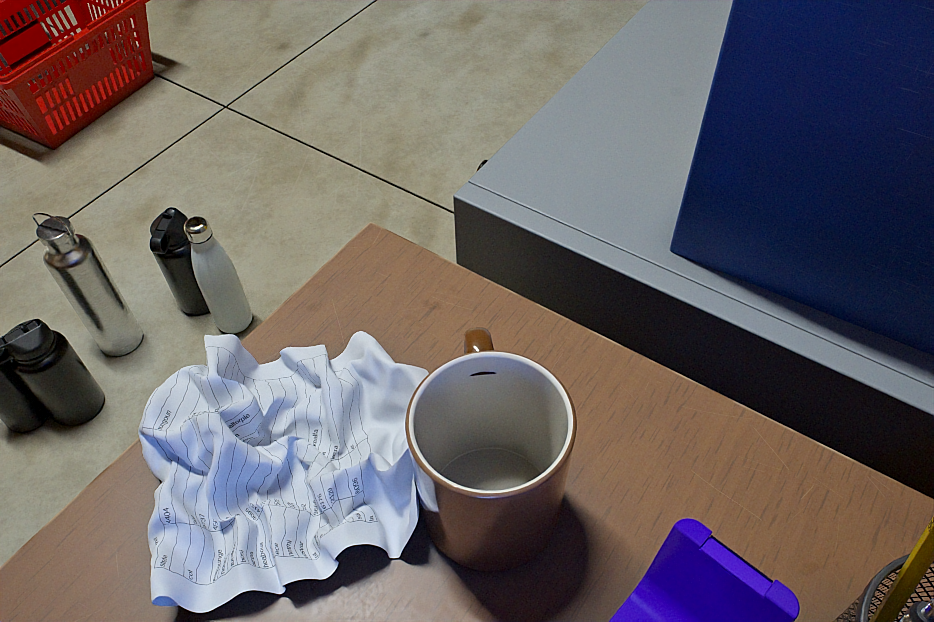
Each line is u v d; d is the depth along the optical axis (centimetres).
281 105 192.1
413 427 36.1
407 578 41.2
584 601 40.3
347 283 54.5
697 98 73.5
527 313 52.4
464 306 52.9
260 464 42.9
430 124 186.0
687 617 36.9
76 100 194.6
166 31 214.5
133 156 181.0
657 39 79.9
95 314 134.8
